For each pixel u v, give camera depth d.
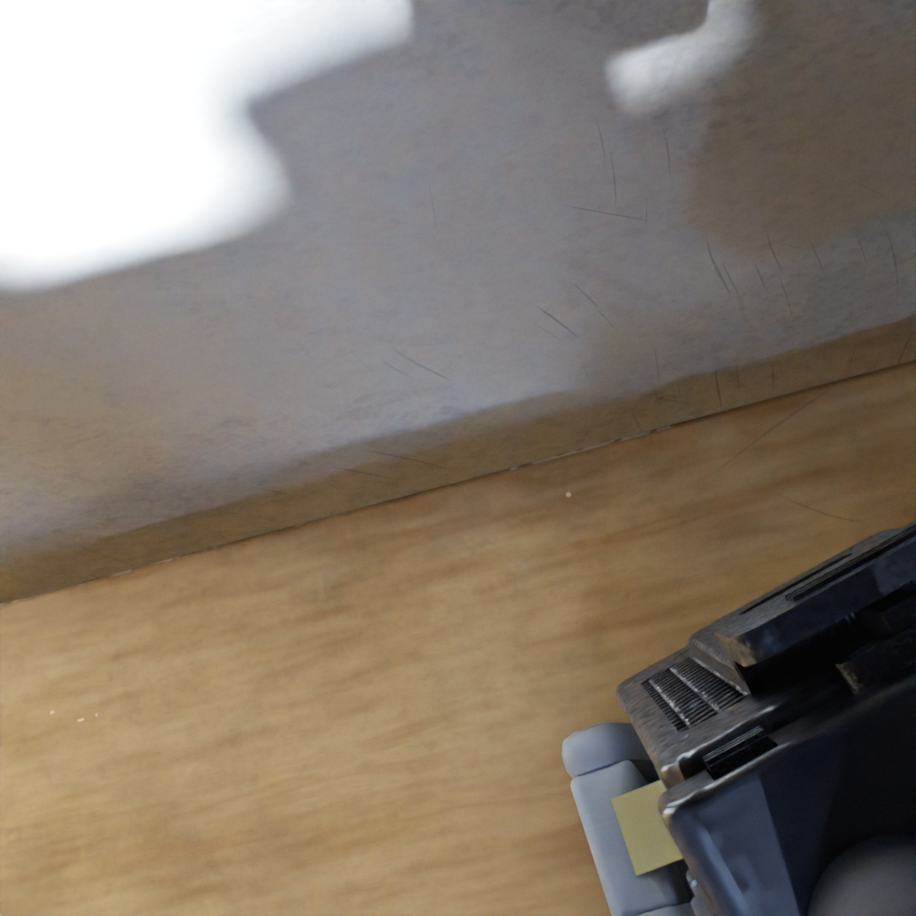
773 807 0.147
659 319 0.482
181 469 0.515
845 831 0.147
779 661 0.164
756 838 0.147
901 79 0.392
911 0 0.365
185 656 0.505
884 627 0.158
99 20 0.324
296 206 0.395
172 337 0.441
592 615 0.479
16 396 0.454
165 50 0.335
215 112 0.357
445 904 0.459
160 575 0.517
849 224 0.451
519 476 0.500
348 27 0.339
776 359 0.521
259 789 0.484
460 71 0.359
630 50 0.363
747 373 0.526
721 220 0.437
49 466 0.497
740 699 0.174
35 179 0.367
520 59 0.359
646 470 0.490
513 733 0.472
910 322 0.514
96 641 0.514
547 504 0.494
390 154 0.382
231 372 0.464
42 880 0.490
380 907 0.463
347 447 0.523
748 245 0.451
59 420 0.472
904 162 0.426
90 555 0.564
